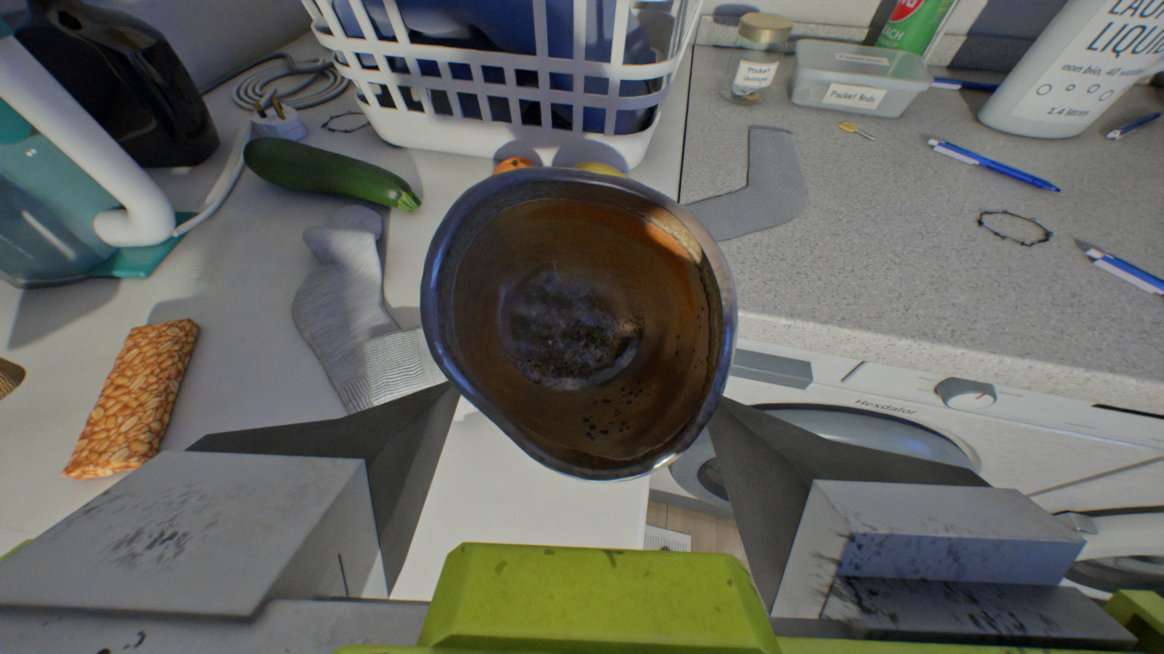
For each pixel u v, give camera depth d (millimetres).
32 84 270
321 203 438
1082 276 379
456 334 123
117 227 361
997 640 60
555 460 112
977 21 637
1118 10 433
